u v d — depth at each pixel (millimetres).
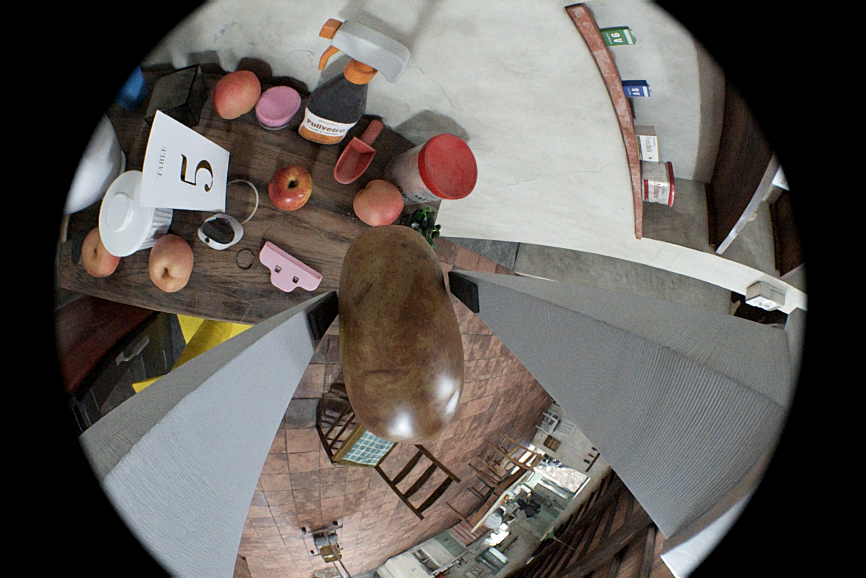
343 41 90
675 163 268
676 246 341
